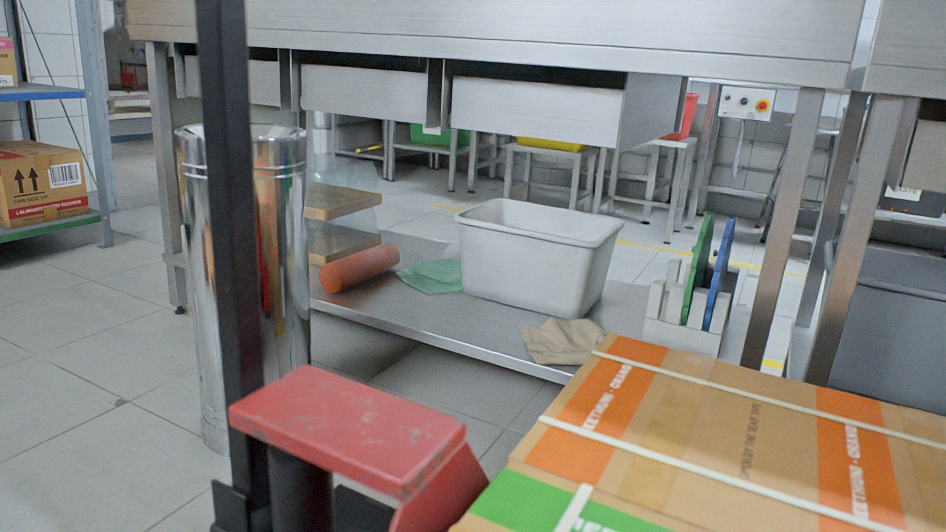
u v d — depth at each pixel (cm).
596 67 106.8
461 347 138.8
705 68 98.6
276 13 136.4
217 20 55.8
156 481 116.7
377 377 160.4
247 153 61.9
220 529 73.9
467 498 68.6
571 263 147.9
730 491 64.8
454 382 160.6
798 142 97.4
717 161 366.0
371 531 82.0
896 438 76.3
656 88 134.6
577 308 152.1
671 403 81.3
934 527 60.6
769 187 356.2
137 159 420.3
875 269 140.7
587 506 61.4
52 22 251.0
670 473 67.1
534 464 67.4
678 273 159.5
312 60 153.0
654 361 93.0
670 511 61.3
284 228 114.6
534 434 72.9
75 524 104.5
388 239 209.9
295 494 66.6
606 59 105.6
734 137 358.1
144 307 191.6
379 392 68.1
